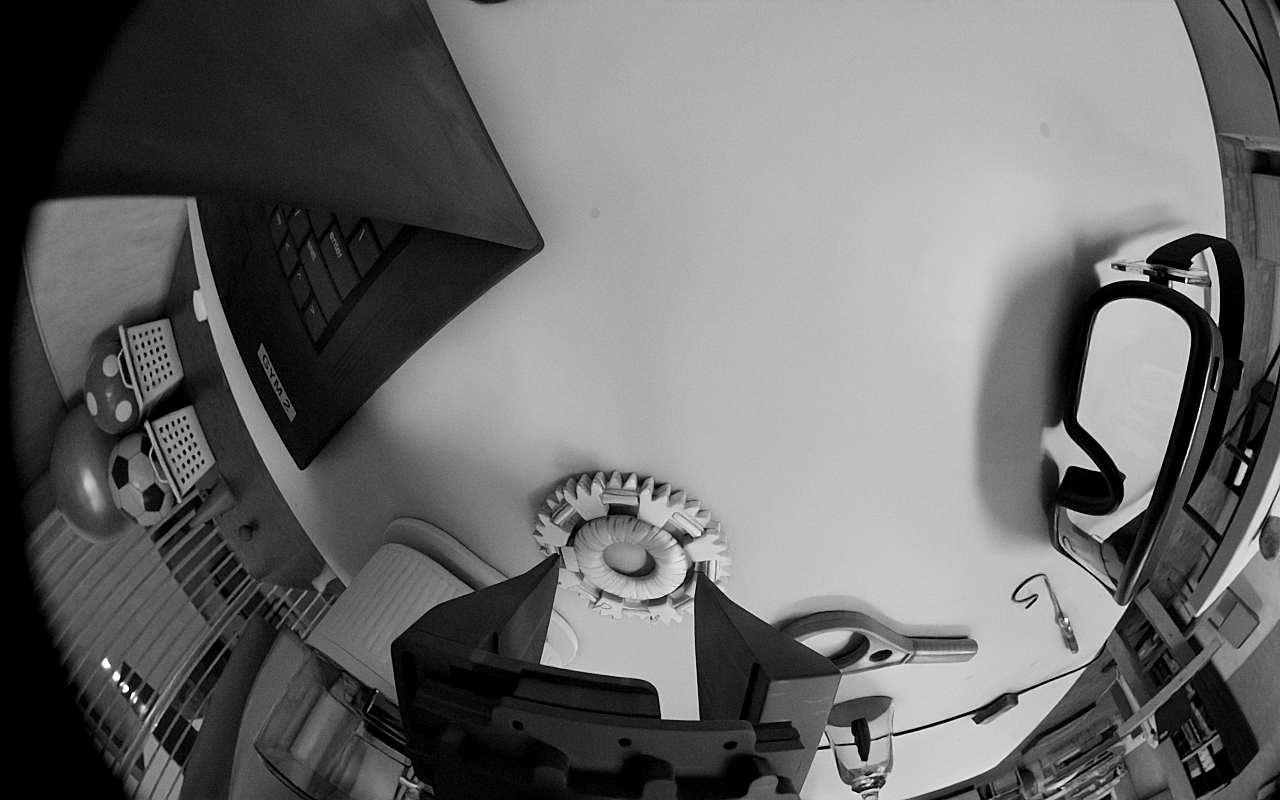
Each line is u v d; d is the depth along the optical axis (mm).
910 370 136
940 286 123
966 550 171
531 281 133
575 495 160
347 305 123
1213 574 245
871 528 167
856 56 94
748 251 125
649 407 150
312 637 105
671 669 225
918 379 137
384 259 115
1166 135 71
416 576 162
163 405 553
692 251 126
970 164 104
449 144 60
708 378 143
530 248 107
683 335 138
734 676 93
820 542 171
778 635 101
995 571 178
